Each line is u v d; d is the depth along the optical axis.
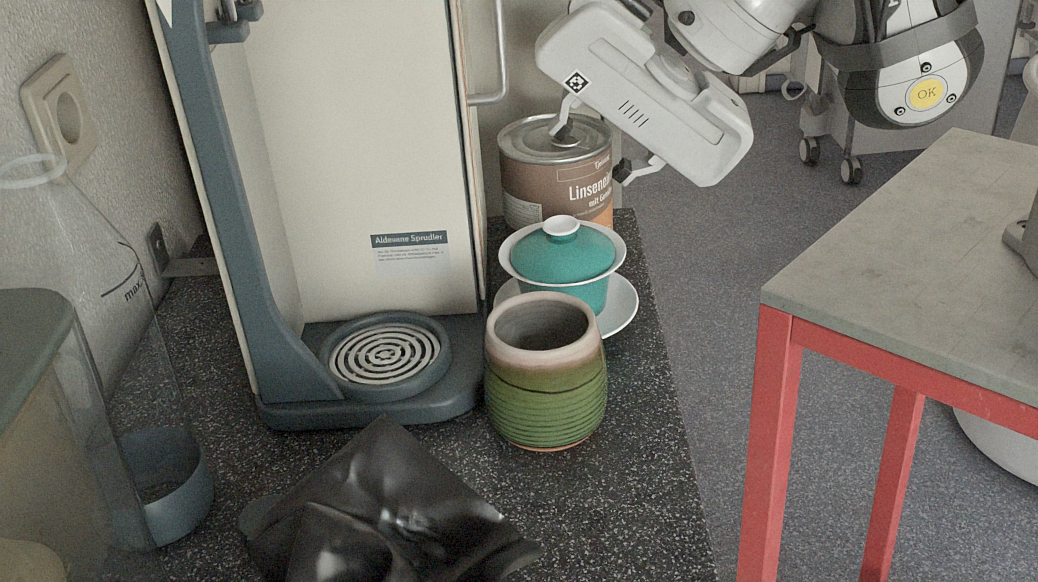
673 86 0.787
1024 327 0.719
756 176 2.956
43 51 0.739
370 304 0.797
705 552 0.608
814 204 2.788
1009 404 0.682
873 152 2.832
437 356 0.737
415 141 0.718
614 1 0.773
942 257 0.805
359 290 0.789
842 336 0.755
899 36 0.663
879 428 1.995
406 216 0.752
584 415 0.676
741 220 2.740
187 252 1.013
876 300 0.760
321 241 0.764
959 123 2.800
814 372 2.159
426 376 0.720
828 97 2.930
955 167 0.935
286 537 0.552
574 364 0.654
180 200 1.002
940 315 0.738
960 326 0.725
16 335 0.415
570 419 0.671
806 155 2.974
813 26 0.766
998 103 2.770
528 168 0.830
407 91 0.696
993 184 0.902
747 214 2.766
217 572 0.621
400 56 0.682
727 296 2.430
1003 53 2.692
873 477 1.881
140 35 0.925
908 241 0.829
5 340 0.412
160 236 0.935
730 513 1.829
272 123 0.709
